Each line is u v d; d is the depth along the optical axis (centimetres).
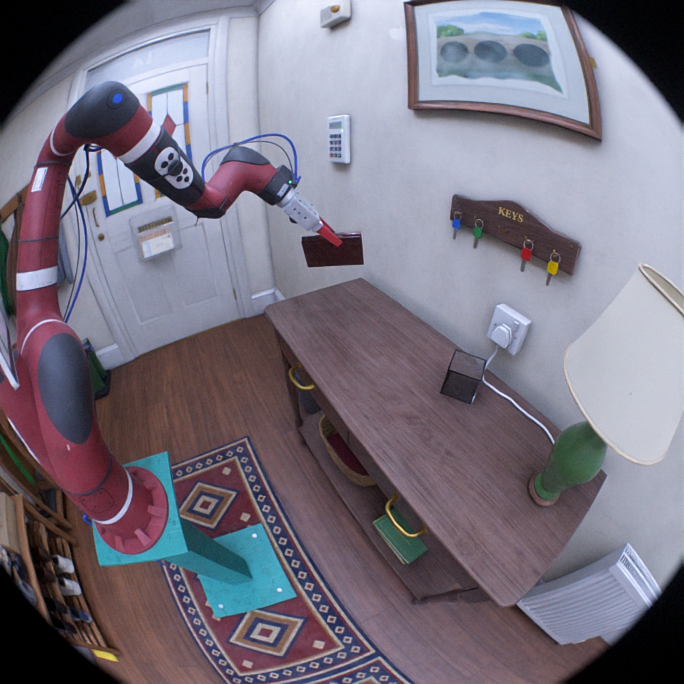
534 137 38.5
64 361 25.3
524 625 57.7
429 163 65.6
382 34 50.2
